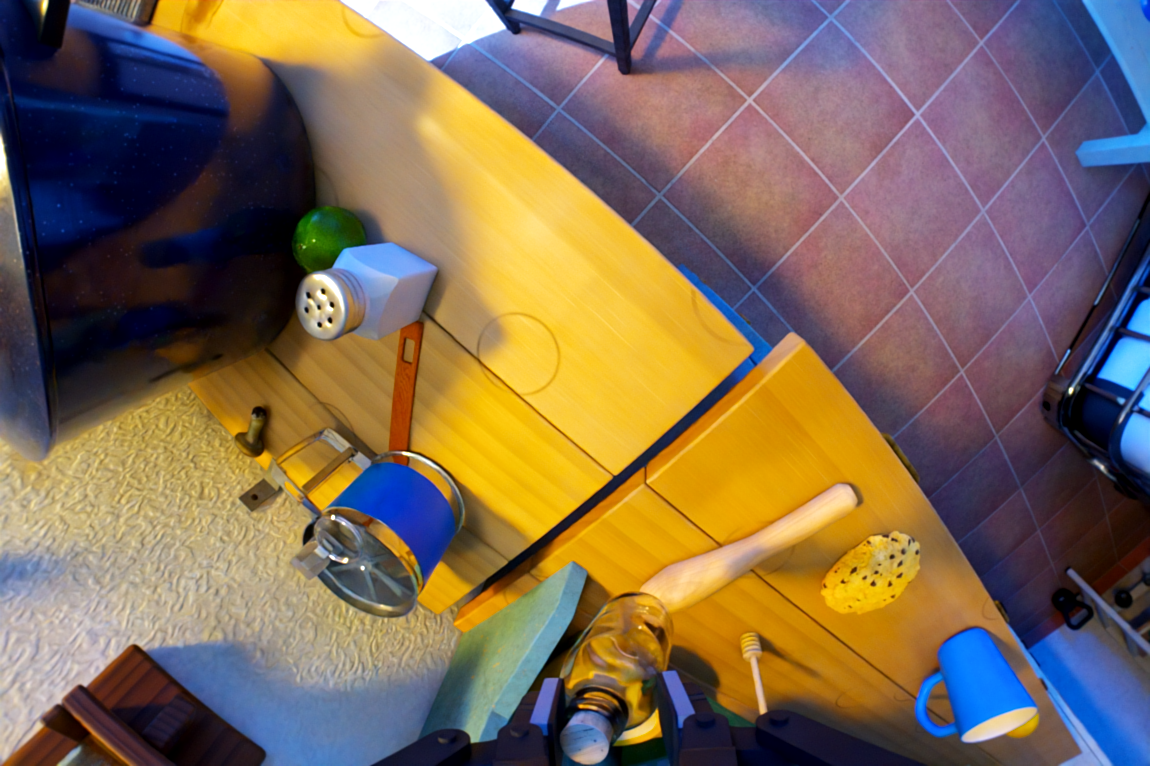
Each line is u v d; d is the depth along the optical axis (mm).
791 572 335
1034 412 1034
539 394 311
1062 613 1266
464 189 268
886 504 299
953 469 1156
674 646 387
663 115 974
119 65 120
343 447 346
